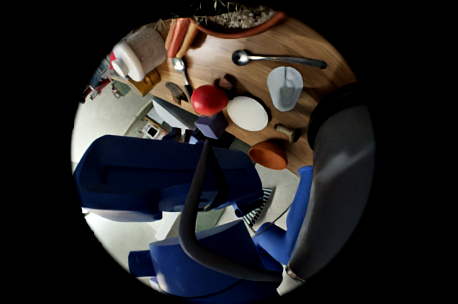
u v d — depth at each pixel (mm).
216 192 66
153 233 1292
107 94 960
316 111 93
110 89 966
